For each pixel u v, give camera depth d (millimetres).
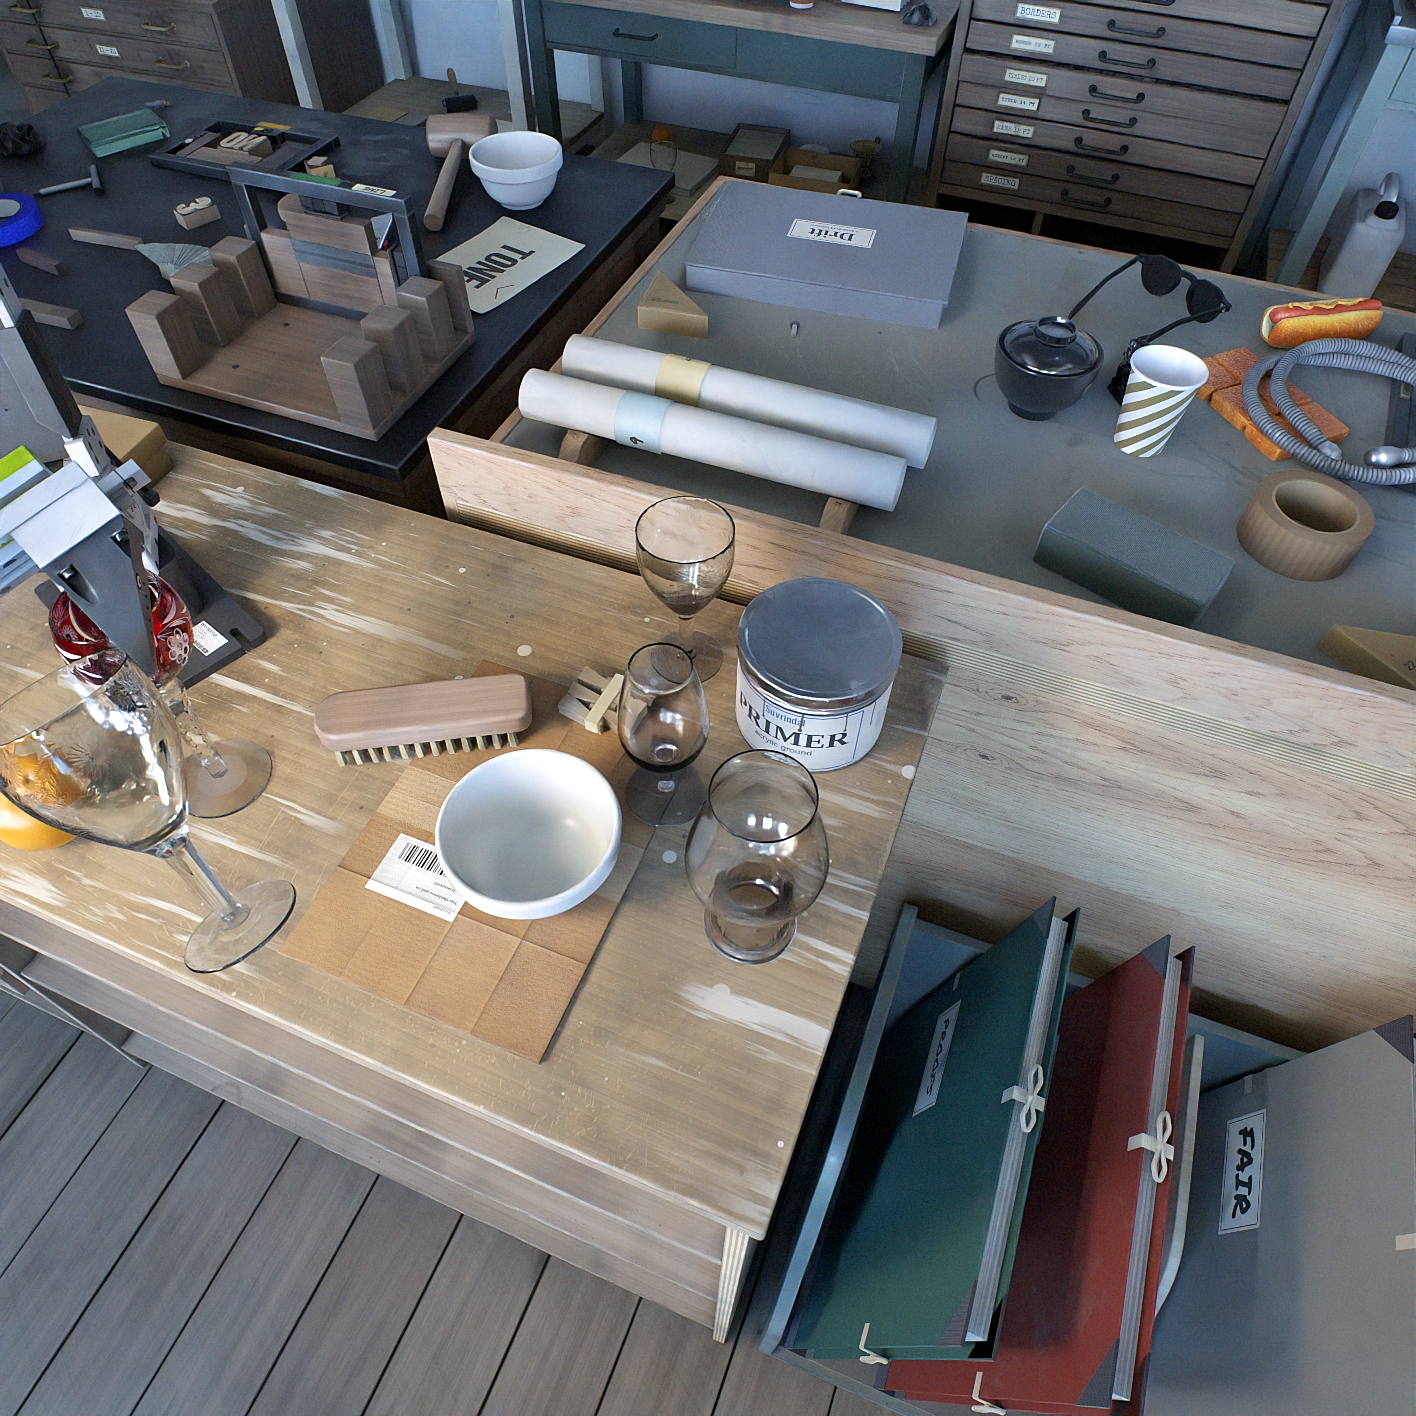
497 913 654
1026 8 2196
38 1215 1397
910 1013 1344
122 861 744
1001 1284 805
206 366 1125
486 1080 647
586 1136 626
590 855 732
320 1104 1144
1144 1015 957
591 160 1491
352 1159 1368
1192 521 991
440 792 781
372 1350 1302
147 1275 1352
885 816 774
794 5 2334
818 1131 1482
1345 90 2464
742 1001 681
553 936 706
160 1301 1333
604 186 1437
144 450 983
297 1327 1317
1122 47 2183
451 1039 663
